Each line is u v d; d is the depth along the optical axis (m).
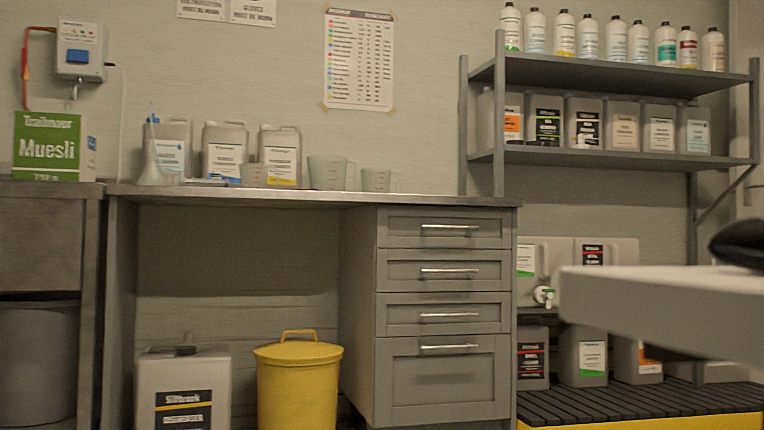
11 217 1.684
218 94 2.421
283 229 2.474
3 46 2.224
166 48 2.374
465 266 2.066
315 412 2.000
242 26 2.455
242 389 2.412
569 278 0.518
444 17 2.693
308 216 2.503
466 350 2.049
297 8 2.518
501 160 2.323
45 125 1.934
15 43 2.235
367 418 2.027
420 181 2.640
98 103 2.303
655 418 2.266
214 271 2.397
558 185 2.822
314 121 2.522
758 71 2.666
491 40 2.752
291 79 2.502
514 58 2.365
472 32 2.728
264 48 2.476
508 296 2.097
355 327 2.226
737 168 2.892
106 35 2.318
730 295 0.359
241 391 2.411
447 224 2.053
